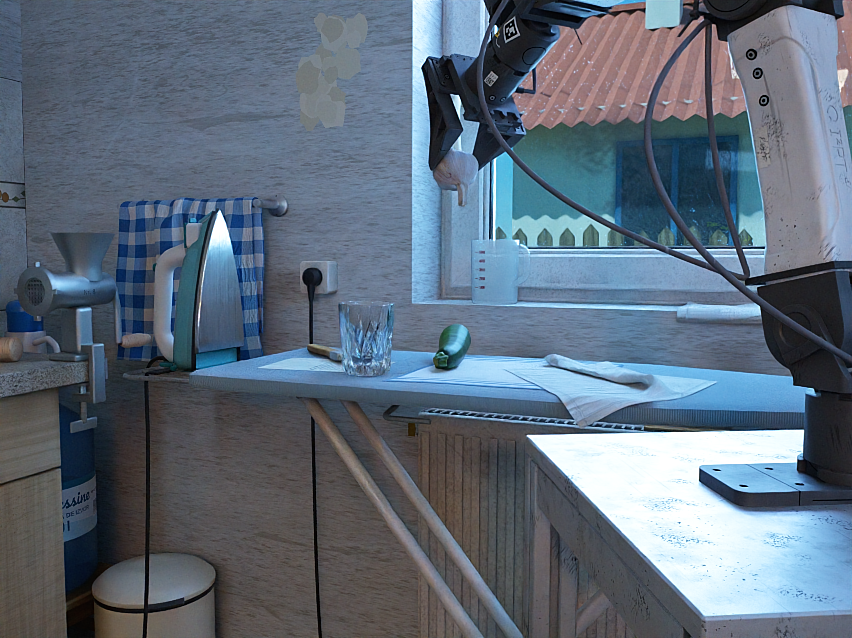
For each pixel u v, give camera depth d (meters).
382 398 1.033
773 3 0.564
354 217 1.608
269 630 1.760
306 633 1.721
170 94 1.768
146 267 1.725
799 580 0.401
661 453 0.660
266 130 1.676
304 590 1.716
